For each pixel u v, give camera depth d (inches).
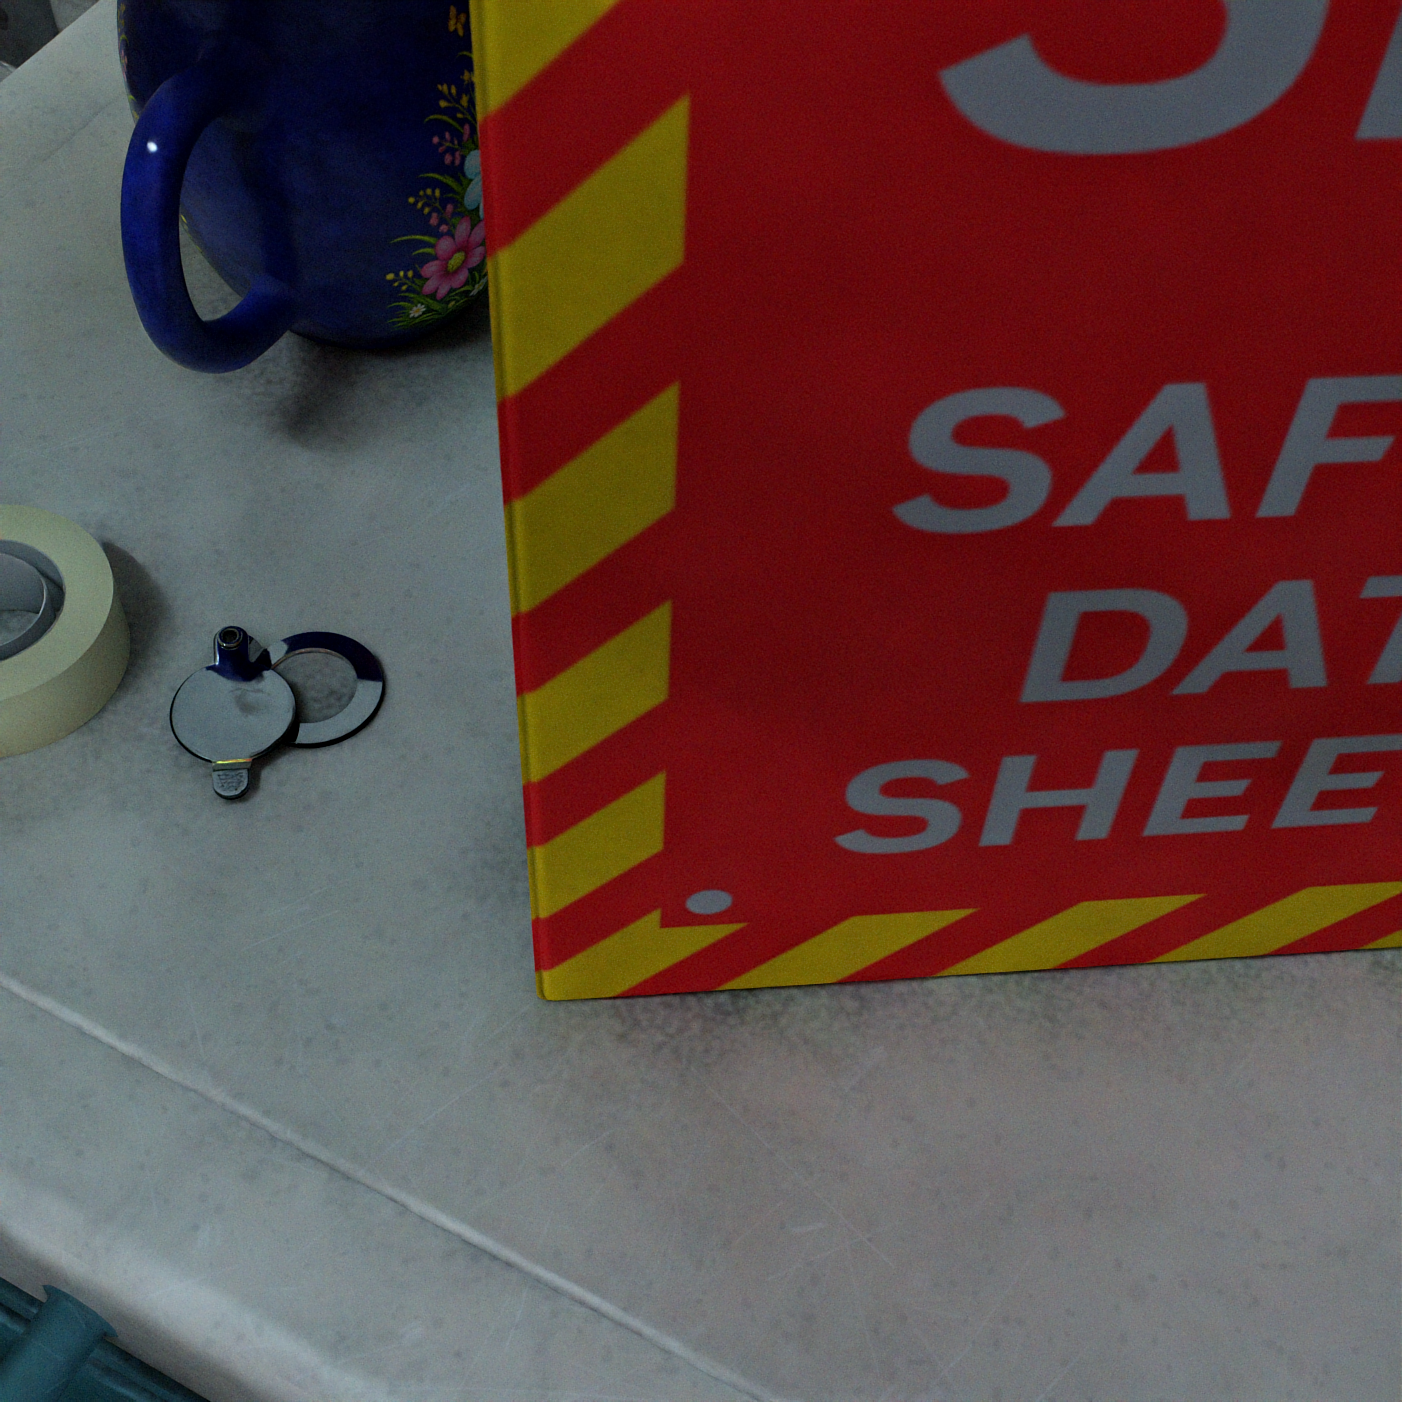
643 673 12.32
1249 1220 14.92
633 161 9.18
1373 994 16.07
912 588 11.89
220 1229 14.66
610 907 14.55
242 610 17.87
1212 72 9.08
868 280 9.90
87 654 16.63
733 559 11.52
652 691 12.47
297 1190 14.86
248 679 17.15
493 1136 15.06
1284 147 9.46
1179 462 11.21
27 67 22.36
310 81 16.54
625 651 12.12
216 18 16.27
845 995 15.88
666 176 9.26
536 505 10.99
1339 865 15.06
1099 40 8.88
